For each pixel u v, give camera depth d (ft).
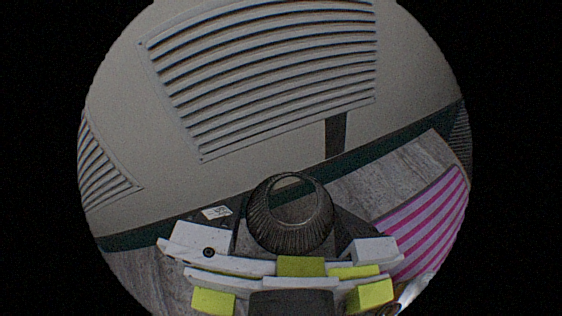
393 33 0.973
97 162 0.908
